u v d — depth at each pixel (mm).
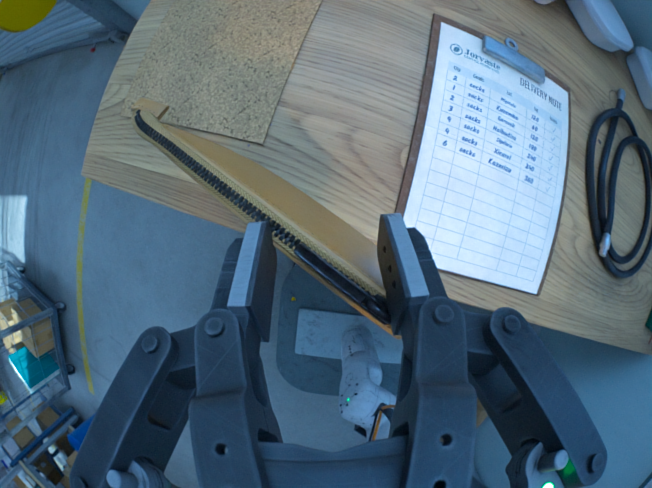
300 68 250
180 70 250
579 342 669
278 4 234
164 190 275
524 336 52
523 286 269
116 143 268
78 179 1027
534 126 240
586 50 210
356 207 270
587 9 151
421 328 58
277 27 239
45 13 282
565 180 248
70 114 973
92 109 968
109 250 1073
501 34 226
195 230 1038
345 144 261
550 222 256
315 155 264
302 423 1163
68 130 987
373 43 242
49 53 868
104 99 259
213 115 258
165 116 259
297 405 1145
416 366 52
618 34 135
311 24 240
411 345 67
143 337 59
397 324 76
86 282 1111
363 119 256
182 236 1045
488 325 57
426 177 257
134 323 1125
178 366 58
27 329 811
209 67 249
